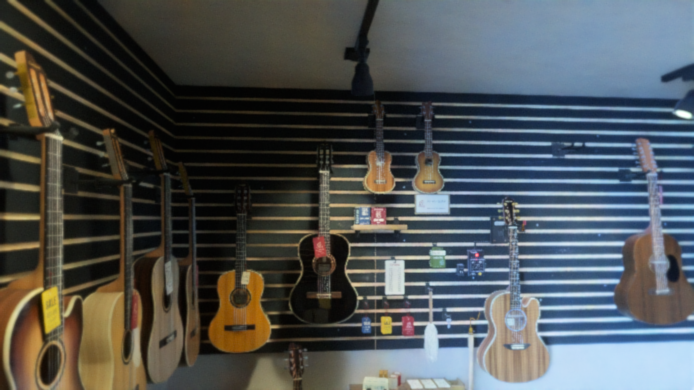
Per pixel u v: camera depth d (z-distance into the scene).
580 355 2.765
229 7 1.658
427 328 2.598
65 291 1.430
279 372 2.594
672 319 2.529
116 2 1.620
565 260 2.770
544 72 2.385
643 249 2.565
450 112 2.754
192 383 2.546
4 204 1.114
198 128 2.609
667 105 2.890
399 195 2.696
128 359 1.424
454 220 2.719
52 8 1.321
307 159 2.657
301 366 2.355
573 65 2.277
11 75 0.979
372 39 1.951
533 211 2.768
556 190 2.789
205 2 1.620
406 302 2.660
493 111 2.780
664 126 2.880
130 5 1.643
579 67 2.307
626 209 2.825
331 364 2.623
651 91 2.736
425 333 2.604
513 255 2.526
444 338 2.674
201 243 2.575
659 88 2.674
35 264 1.245
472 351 2.541
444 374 2.681
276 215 2.623
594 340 2.759
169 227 1.859
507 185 2.762
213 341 2.363
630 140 2.853
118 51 1.792
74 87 1.450
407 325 2.591
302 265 2.446
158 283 1.751
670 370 2.813
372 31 1.868
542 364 2.489
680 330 2.829
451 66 2.293
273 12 1.698
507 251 2.739
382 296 2.655
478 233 2.728
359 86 1.897
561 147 2.804
